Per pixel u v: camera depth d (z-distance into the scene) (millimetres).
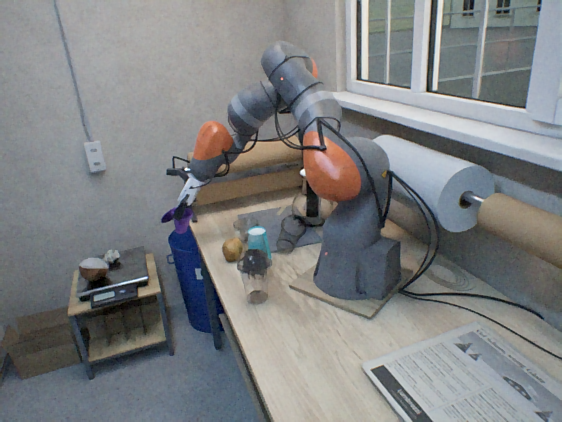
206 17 2243
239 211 1916
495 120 1208
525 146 1007
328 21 1912
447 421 839
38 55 2048
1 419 2019
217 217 1873
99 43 2117
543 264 1100
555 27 971
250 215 1855
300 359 1046
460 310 1170
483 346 1018
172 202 2526
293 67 1263
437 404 876
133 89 2242
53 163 2233
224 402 2011
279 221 1776
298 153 1943
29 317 2361
